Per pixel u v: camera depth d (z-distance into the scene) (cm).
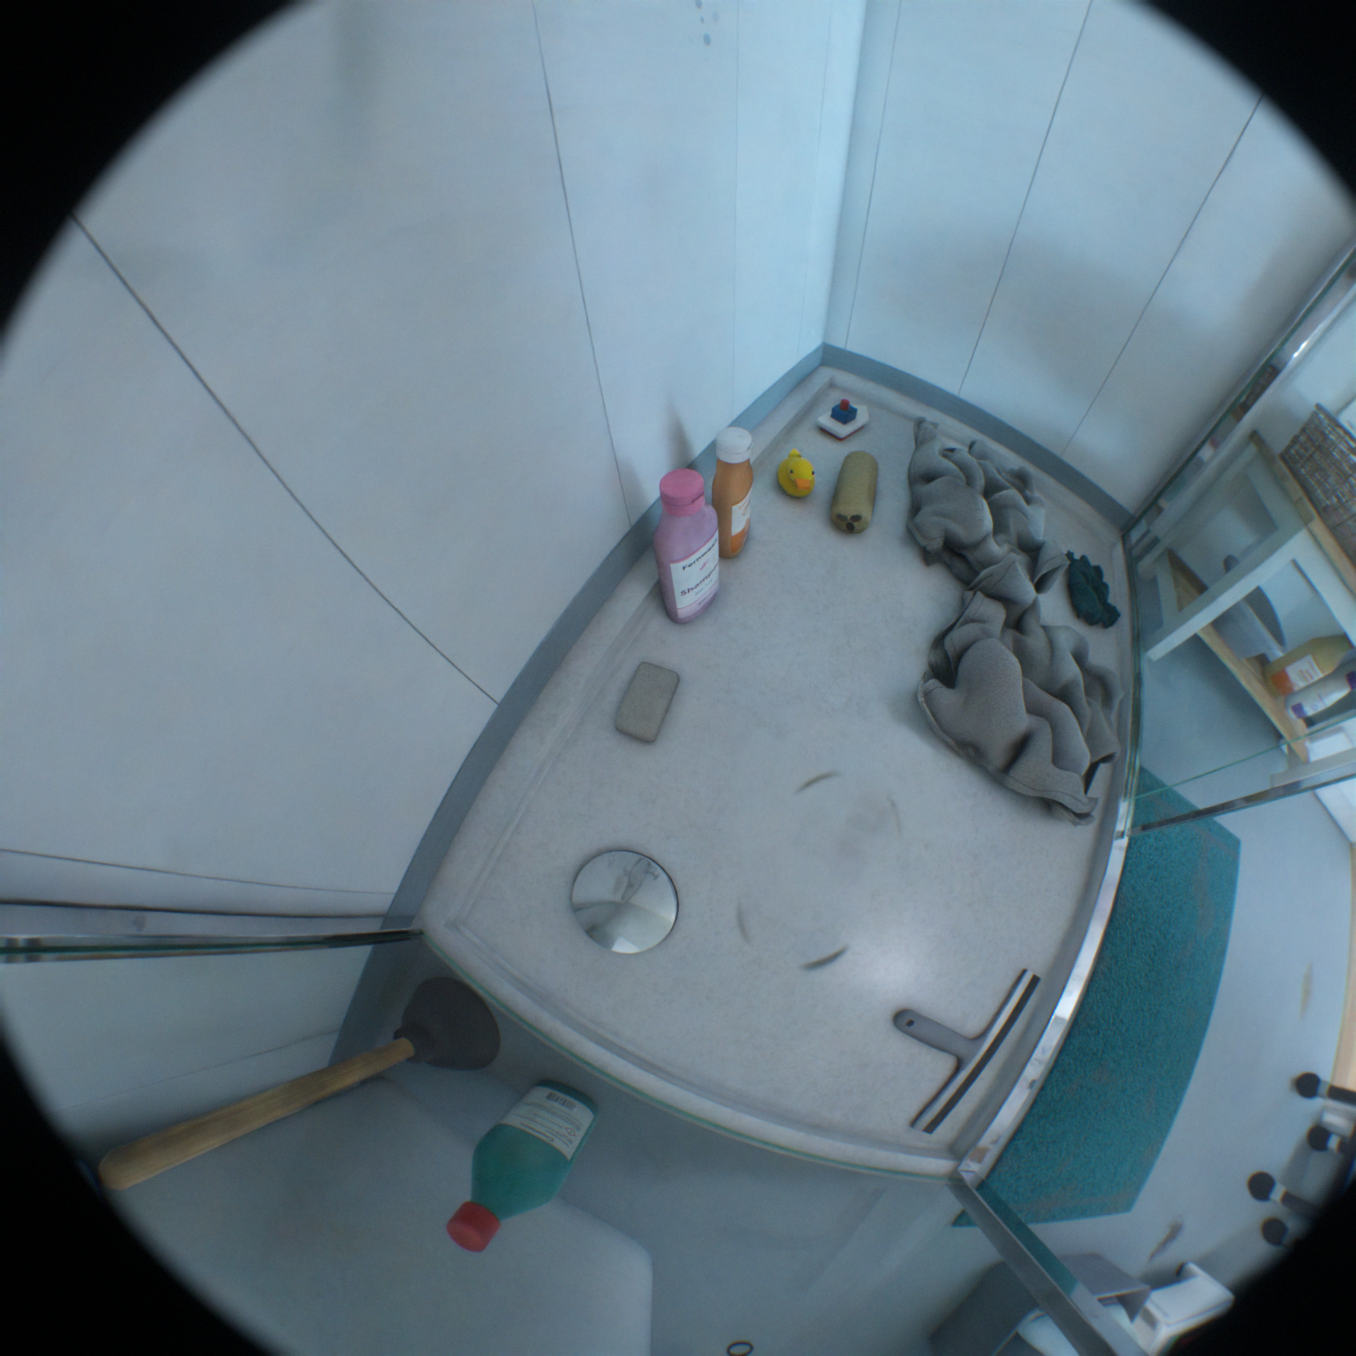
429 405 19.0
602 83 8.2
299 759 19.9
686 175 19.7
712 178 21.7
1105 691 47.9
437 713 34.0
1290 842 36.1
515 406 25.6
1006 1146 27.0
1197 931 34.7
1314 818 36.3
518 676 43.9
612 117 11.0
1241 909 34.0
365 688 24.8
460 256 13.2
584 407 32.2
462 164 8.3
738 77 12.1
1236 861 37.9
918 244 41.8
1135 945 36.7
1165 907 38.1
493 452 26.5
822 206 37.6
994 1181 24.1
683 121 14.2
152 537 6.3
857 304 59.7
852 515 57.1
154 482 5.5
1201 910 36.1
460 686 35.7
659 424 43.8
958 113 16.9
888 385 73.3
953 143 21.7
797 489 60.8
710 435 55.6
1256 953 28.8
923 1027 34.9
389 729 28.6
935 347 59.5
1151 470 47.0
